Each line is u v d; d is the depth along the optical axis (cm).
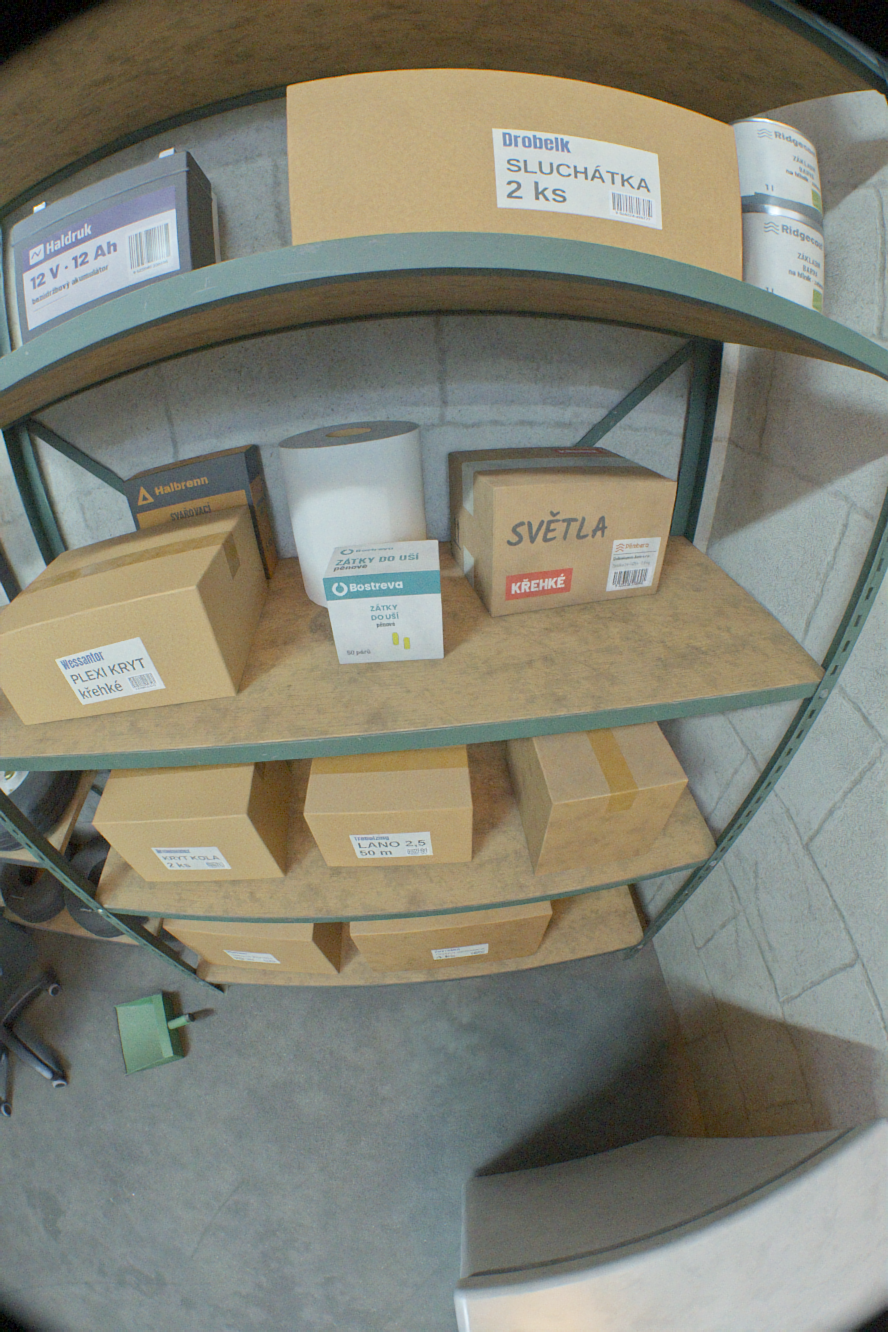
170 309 19.4
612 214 21.1
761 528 66.6
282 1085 89.3
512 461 57.2
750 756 76.7
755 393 58.3
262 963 100.1
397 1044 100.3
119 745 43.6
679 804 84.7
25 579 71.4
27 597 44.4
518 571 55.3
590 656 52.1
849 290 29.9
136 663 44.0
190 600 40.9
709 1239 16.1
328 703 47.8
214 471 58.3
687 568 69.7
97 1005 98.0
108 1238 35.9
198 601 41.2
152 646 43.2
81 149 18.8
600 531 54.3
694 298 21.5
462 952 97.9
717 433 69.0
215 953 96.9
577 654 52.5
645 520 54.6
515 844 81.2
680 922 102.2
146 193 14.7
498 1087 90.0
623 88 22.8
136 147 25.6
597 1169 55.3
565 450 63.3
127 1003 99.1
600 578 58.8
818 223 19.5
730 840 70.7
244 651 53.5
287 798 88.4
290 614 62.0
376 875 77.4
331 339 56.4
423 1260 51.0
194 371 55.7
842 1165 16.6
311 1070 93.5
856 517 44.7
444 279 27.6
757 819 74.1
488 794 90.2
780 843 66.8
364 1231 57.6
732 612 59.2
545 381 63.4
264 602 65.2
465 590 64.6
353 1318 33.6
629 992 106.7
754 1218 16.3
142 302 18.5
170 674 45.8
